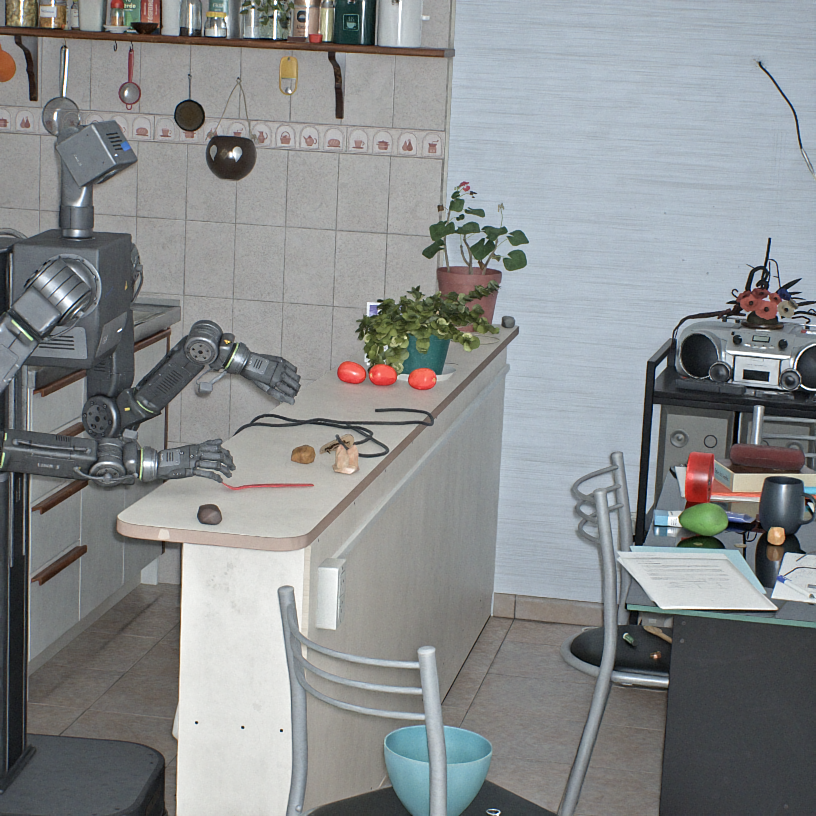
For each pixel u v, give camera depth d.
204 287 6.195
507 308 6.031
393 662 3.170
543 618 6.173
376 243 6.070
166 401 4.110
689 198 5.874
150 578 6.371
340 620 3.823
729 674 3.949
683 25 5.792
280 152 6.076
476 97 5.939
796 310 5.873
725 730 3.970
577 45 5.857
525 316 6.026
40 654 5.549
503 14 5.882
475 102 5.942
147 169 6.163
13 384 3.942
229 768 3.812
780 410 5.438
